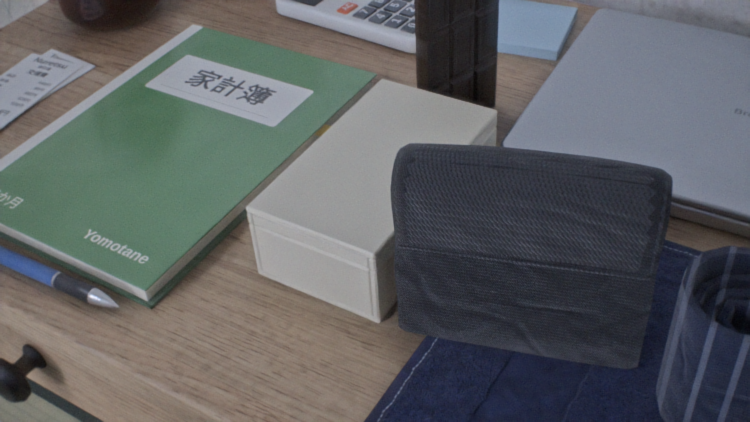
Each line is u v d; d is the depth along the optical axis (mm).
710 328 369
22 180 594
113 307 514
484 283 441
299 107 640
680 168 558
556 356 460
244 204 577
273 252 511
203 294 524
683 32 686
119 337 501
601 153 574
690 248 522
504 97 663
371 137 544
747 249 406
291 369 476
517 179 404
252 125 626
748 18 709
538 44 702
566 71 652
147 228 547
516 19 734
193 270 540
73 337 503
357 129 551
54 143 625
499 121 640
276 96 653
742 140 576
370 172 517
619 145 580
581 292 428
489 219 413
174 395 469
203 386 471
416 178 418
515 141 590
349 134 548
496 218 412
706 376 383
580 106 617
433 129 546
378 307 489
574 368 459
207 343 494
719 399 385
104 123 640
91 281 538
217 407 460
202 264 544
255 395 464
